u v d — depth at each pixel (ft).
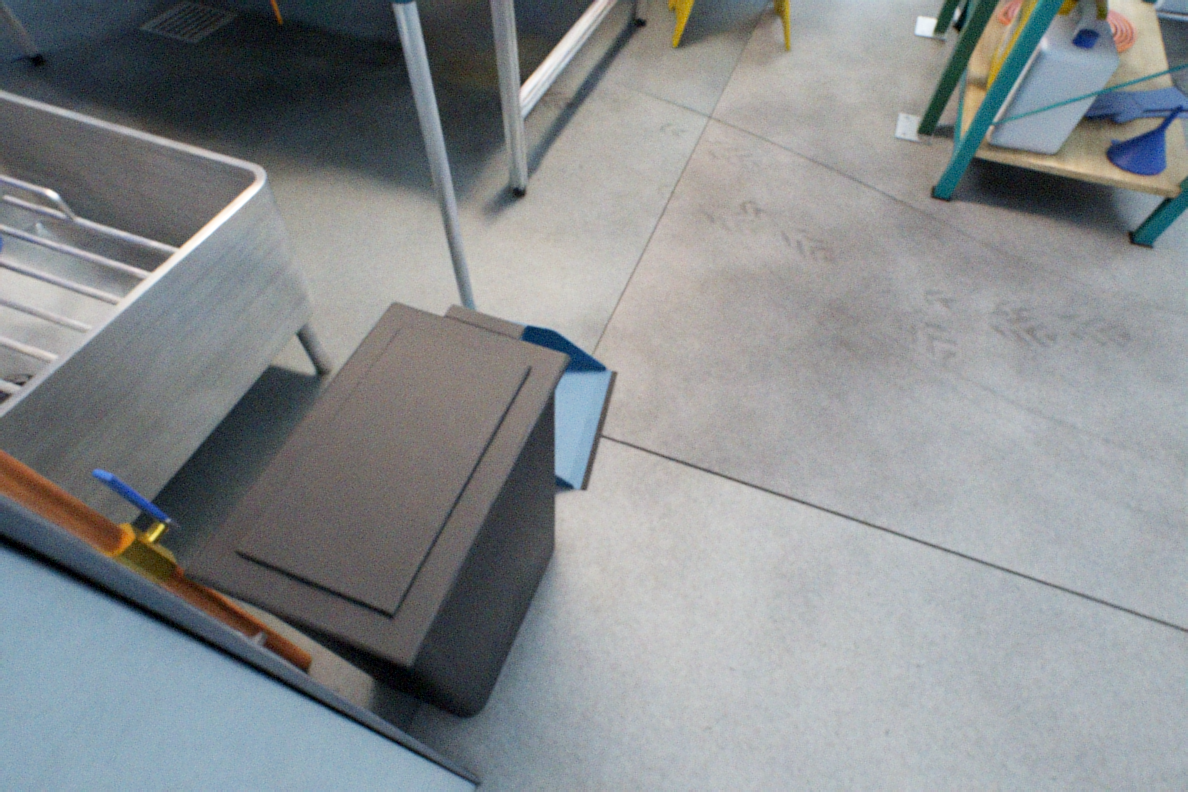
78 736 0.644
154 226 3.598
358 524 1.810
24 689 0.572
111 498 2.690
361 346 2.195
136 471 2.764
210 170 3.058
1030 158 4.731
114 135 3.113
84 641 0.613
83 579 0.625
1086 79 4.296
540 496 2.569
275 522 1.806
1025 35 4.136
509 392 2.084
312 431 1.998
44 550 0.530
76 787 0.664
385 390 2.074
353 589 1.705
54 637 0.582
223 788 0.916
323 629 1.662
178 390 2.830
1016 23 4.976
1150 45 5.720
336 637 1.653
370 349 2.189
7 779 0.588
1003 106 4.639
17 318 3.464
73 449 2.450
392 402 2.048
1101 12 4.561
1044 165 4.701
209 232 2.703
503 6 3.851
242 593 1.707
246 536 1.781
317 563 1.742
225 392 3.112
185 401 2.890
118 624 0.644
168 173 3.190
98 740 0.670
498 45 4.061
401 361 2.143
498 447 1.984
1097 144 4.851
